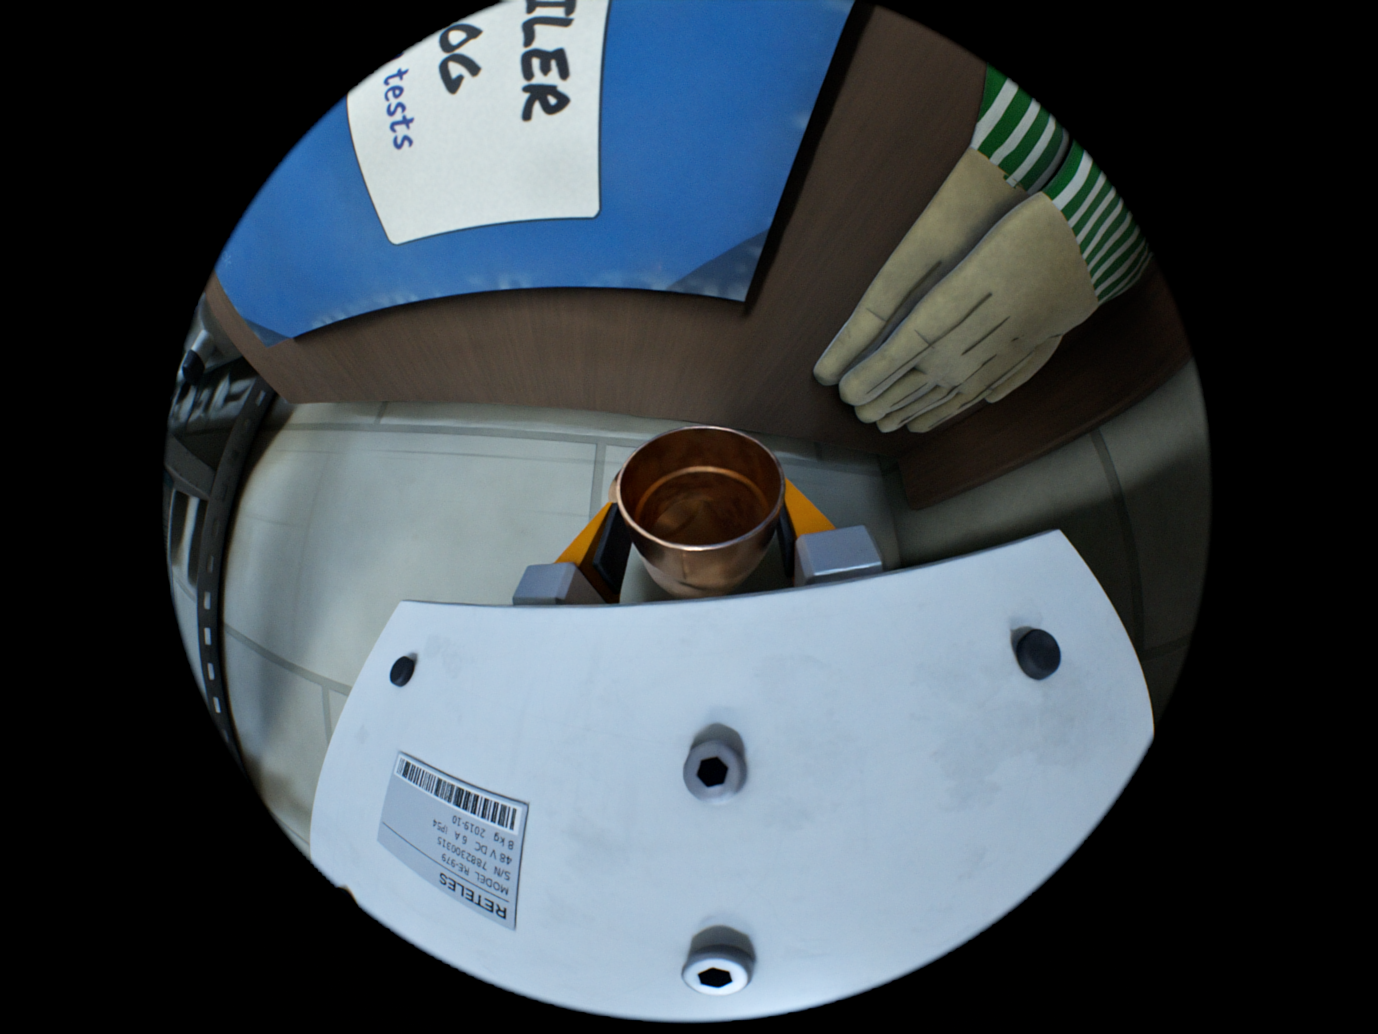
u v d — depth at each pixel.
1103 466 0.099
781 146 0.056
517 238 0.080
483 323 0.128
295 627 0.118
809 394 0.196
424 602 0.052
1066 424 0.119
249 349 0.069
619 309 0.132
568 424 0.247
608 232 0.084
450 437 0.214
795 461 0.296
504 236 0.078
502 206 0.067
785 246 0.101
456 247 0.076
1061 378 0.118
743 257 0.095
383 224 0.056
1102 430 0.098
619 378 0.180
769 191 0.070
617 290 0.122
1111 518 0.091
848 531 0.052
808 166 0.069
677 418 0.224
